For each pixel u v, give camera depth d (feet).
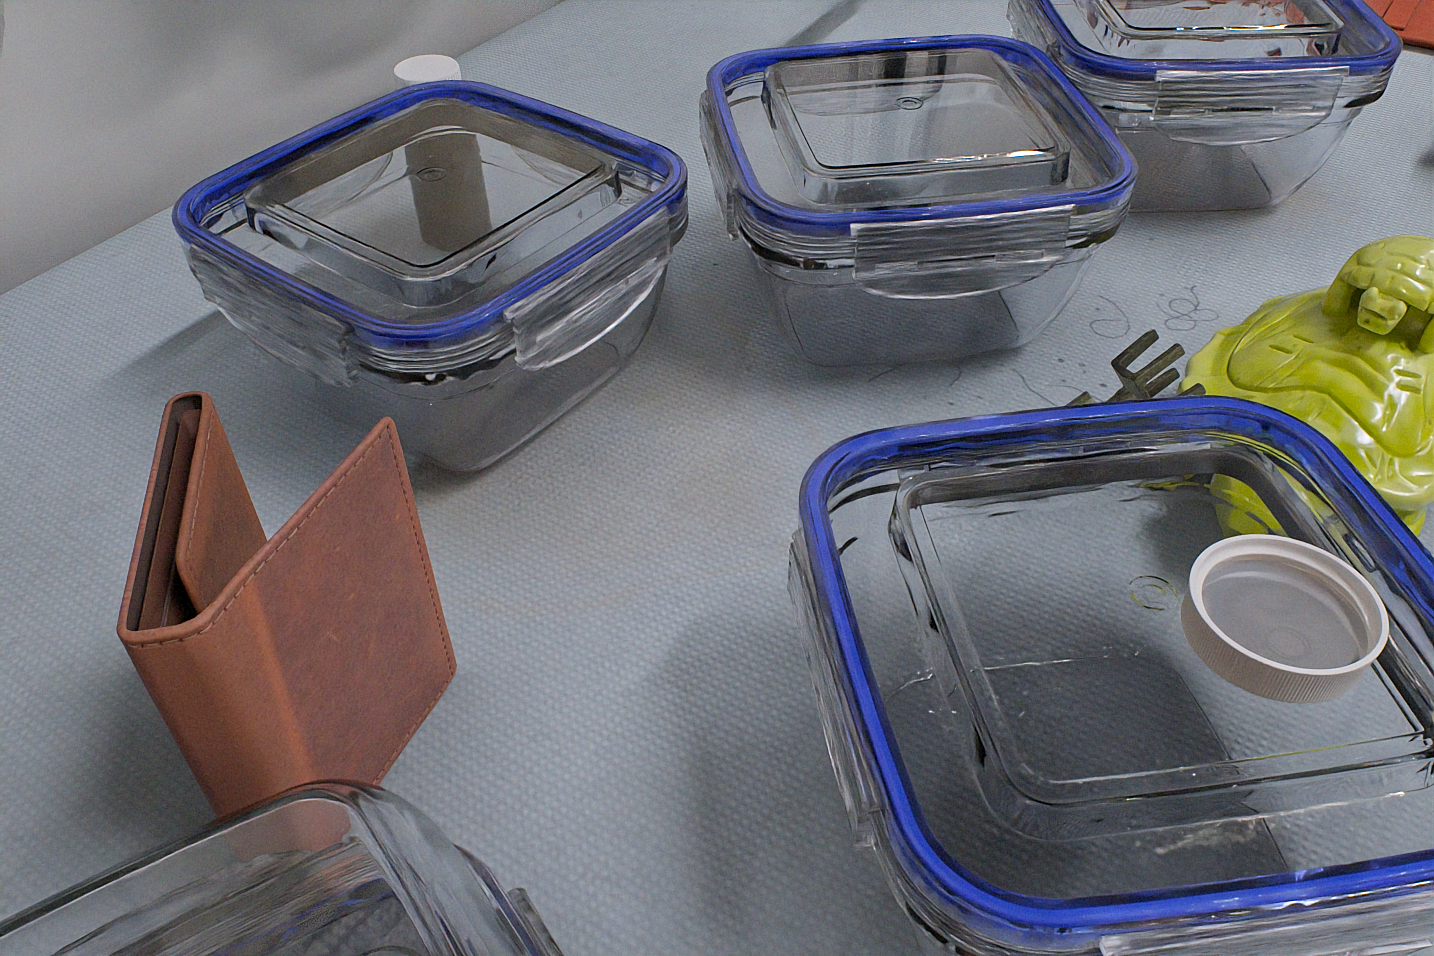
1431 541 1.331
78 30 1.858
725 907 1.021
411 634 1.099
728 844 1.066
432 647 1.145
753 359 1.600
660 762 1.131
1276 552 0.882
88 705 1.190
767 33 2.414
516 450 1.469
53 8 1.814
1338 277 1.301
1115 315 1.664
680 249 1.809
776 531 1.358
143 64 1.970
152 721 1.174
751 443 1.472
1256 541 0.883
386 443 0.984
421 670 1.134
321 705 0.989
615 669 1.214
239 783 0.932
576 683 1.202
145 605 0.849
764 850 1.061
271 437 1.494
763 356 1.605
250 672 0.883
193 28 2.023
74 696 1.199
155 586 0.875
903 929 1.005
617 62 2.319
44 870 1.057
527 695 1.191
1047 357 1.594
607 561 1.327
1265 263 1.757
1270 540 0.881
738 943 0.998
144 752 1.147
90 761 1.141
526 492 1.412
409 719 1.138
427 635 1.129
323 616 0.957
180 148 2.086
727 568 1.316
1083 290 1.711
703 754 1.137
